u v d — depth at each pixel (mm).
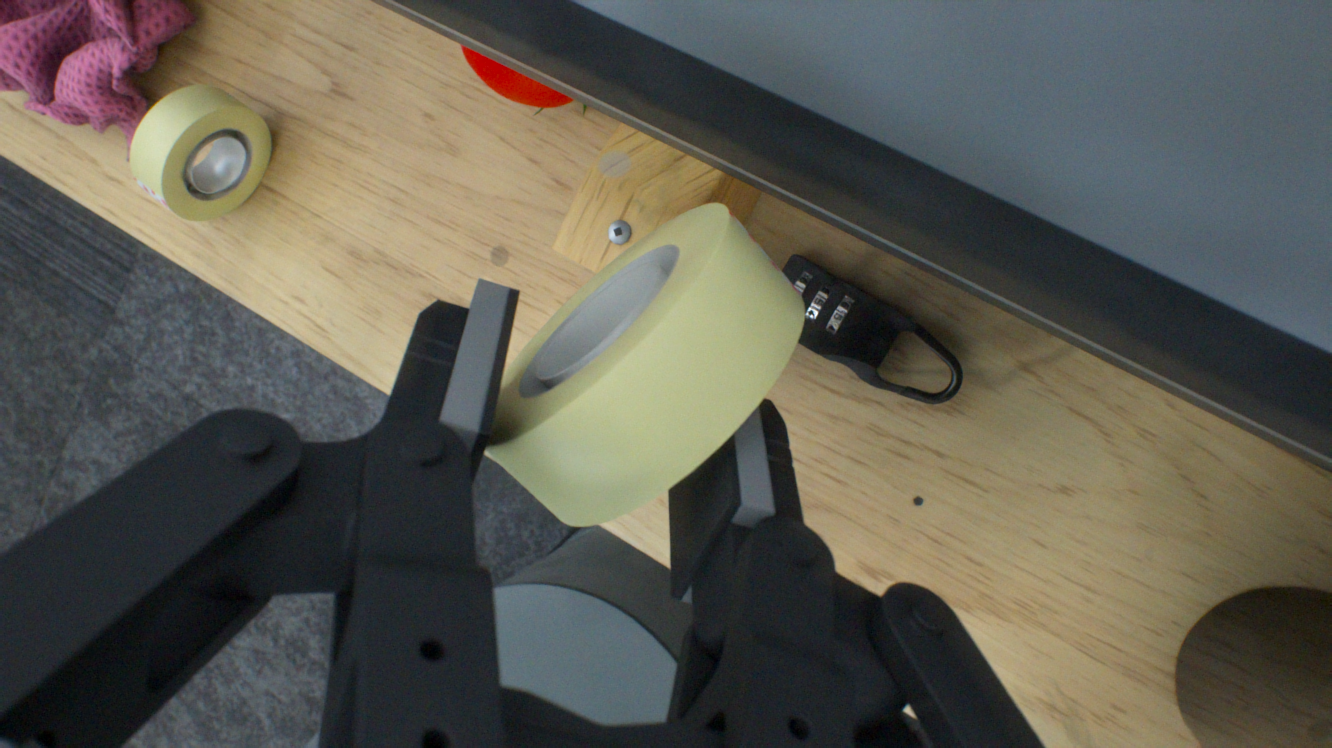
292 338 1063
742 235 139
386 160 396
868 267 340
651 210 290
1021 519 328
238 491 94
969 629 335
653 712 639
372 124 397
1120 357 177
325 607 1067
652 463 129
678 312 125
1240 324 134
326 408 1054
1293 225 110
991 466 331
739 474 129
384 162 396
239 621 106
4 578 78
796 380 349
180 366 1112
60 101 405
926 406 336
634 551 783
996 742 107
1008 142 125
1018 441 328
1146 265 133
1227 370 143
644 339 123
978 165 134
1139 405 316
